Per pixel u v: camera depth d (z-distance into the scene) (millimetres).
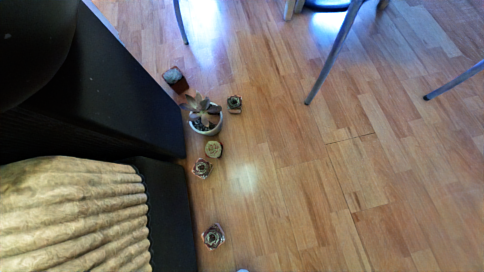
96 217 173
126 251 203
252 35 737
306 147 573
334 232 490
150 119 354
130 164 283
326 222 499
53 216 139
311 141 578
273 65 682
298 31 729
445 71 628
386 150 552
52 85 163
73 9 151
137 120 304
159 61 725
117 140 286
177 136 495
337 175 539
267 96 640
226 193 543
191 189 553
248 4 798
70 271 138
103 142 280
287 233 497
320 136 581
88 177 179
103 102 229
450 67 632
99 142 276
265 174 554
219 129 580
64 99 173
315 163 554
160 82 690
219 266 482
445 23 698
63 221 144
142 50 751
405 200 503
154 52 742
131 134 276
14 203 129
